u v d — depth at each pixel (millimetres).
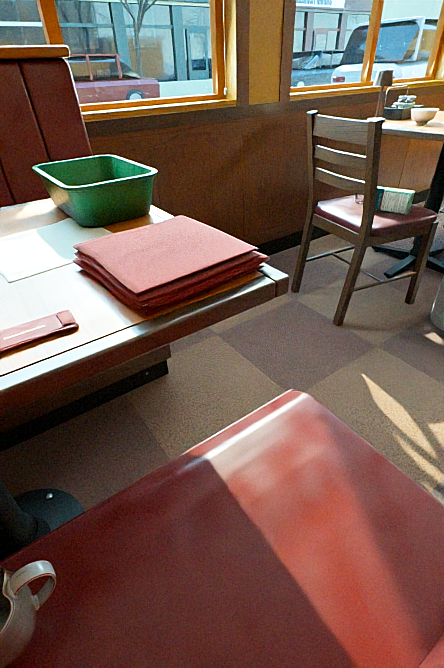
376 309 1809
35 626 420
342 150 2303
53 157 1219
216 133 1752
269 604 460
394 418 1256
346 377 1427
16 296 511
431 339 1602
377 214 1581
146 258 523
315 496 569
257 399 1349
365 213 1428
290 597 465
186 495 573
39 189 1227
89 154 1276
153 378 1444
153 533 528
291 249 2427
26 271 573
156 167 1660
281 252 2394
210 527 534
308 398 728
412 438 1188
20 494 1067
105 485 1089
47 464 1154
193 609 456
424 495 569
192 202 1855
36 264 593
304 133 2064
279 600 463
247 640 432
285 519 542
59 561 500
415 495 569
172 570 490
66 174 858
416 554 504
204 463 616
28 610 395
